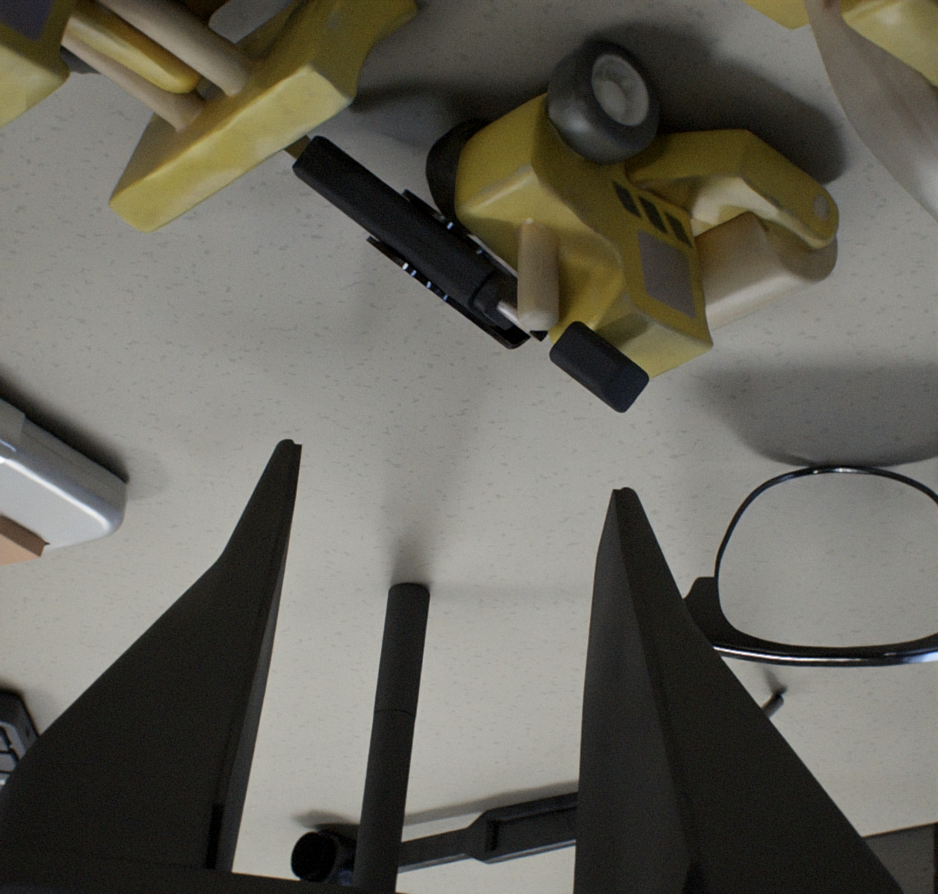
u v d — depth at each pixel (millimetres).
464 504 468
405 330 403
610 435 433
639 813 235
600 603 268
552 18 317
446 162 333
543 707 576
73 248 389
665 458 440
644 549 258
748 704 235
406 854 677
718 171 328
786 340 393
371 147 351
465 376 417
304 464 459
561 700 570
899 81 246
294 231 376
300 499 474
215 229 378
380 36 294
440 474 456
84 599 539
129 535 501
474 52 326
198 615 232
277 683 580
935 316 381
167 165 305
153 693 219
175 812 205
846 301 379
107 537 503
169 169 306
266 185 364
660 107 334
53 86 277
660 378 410
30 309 410
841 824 220
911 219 355
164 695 219
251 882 198
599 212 320
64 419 451
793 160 343
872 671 531
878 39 237
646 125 319
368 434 443
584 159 321
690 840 215
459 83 334
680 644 243
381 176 359
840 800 620
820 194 338
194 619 231
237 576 239
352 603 525
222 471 466
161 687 220
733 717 232
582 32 319
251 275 391
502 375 415
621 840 242
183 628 229
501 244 326
